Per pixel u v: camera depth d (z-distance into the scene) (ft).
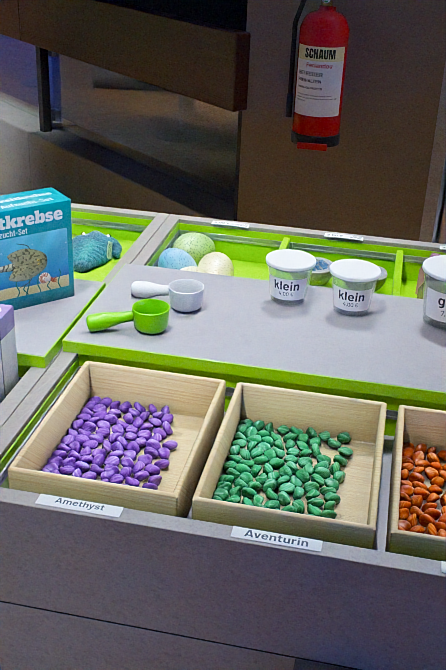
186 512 3.256
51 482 3.141
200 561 2.955
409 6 8.630
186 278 4.582
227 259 5.107
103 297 4.341
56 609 3.195
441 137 9.107
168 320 4.147
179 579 3.009
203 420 3.842
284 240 5.382
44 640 3.278
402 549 2.954
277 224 9.893
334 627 2.961
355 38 8.862
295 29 8.598
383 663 2.986
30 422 3.499
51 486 3.149
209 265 5.038
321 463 3.522
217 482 3.418
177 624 3.104
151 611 3.102
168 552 2.967
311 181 9.597
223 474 3.503
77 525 2.998
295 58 9.067
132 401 3.891
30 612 3.228
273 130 9.439
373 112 9.142
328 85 8.592
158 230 5.340
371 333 4.109
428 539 2.915
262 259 5.530
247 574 2.938
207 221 5.510
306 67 8.570
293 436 3.698
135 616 3.129
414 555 2.954
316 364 3.828
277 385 3.826
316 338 4.043
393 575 2.815
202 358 3.837
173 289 4.280
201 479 3.143
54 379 3.747
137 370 3.817
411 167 9.309
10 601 3.226
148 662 3.215
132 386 3.856
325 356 3.895
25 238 4.061
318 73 8.538
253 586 2.955
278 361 3.838
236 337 4.022
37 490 3.171
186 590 3.025
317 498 3.339
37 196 4.136
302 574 2.889
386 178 9.414
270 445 3.655
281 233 5.433
